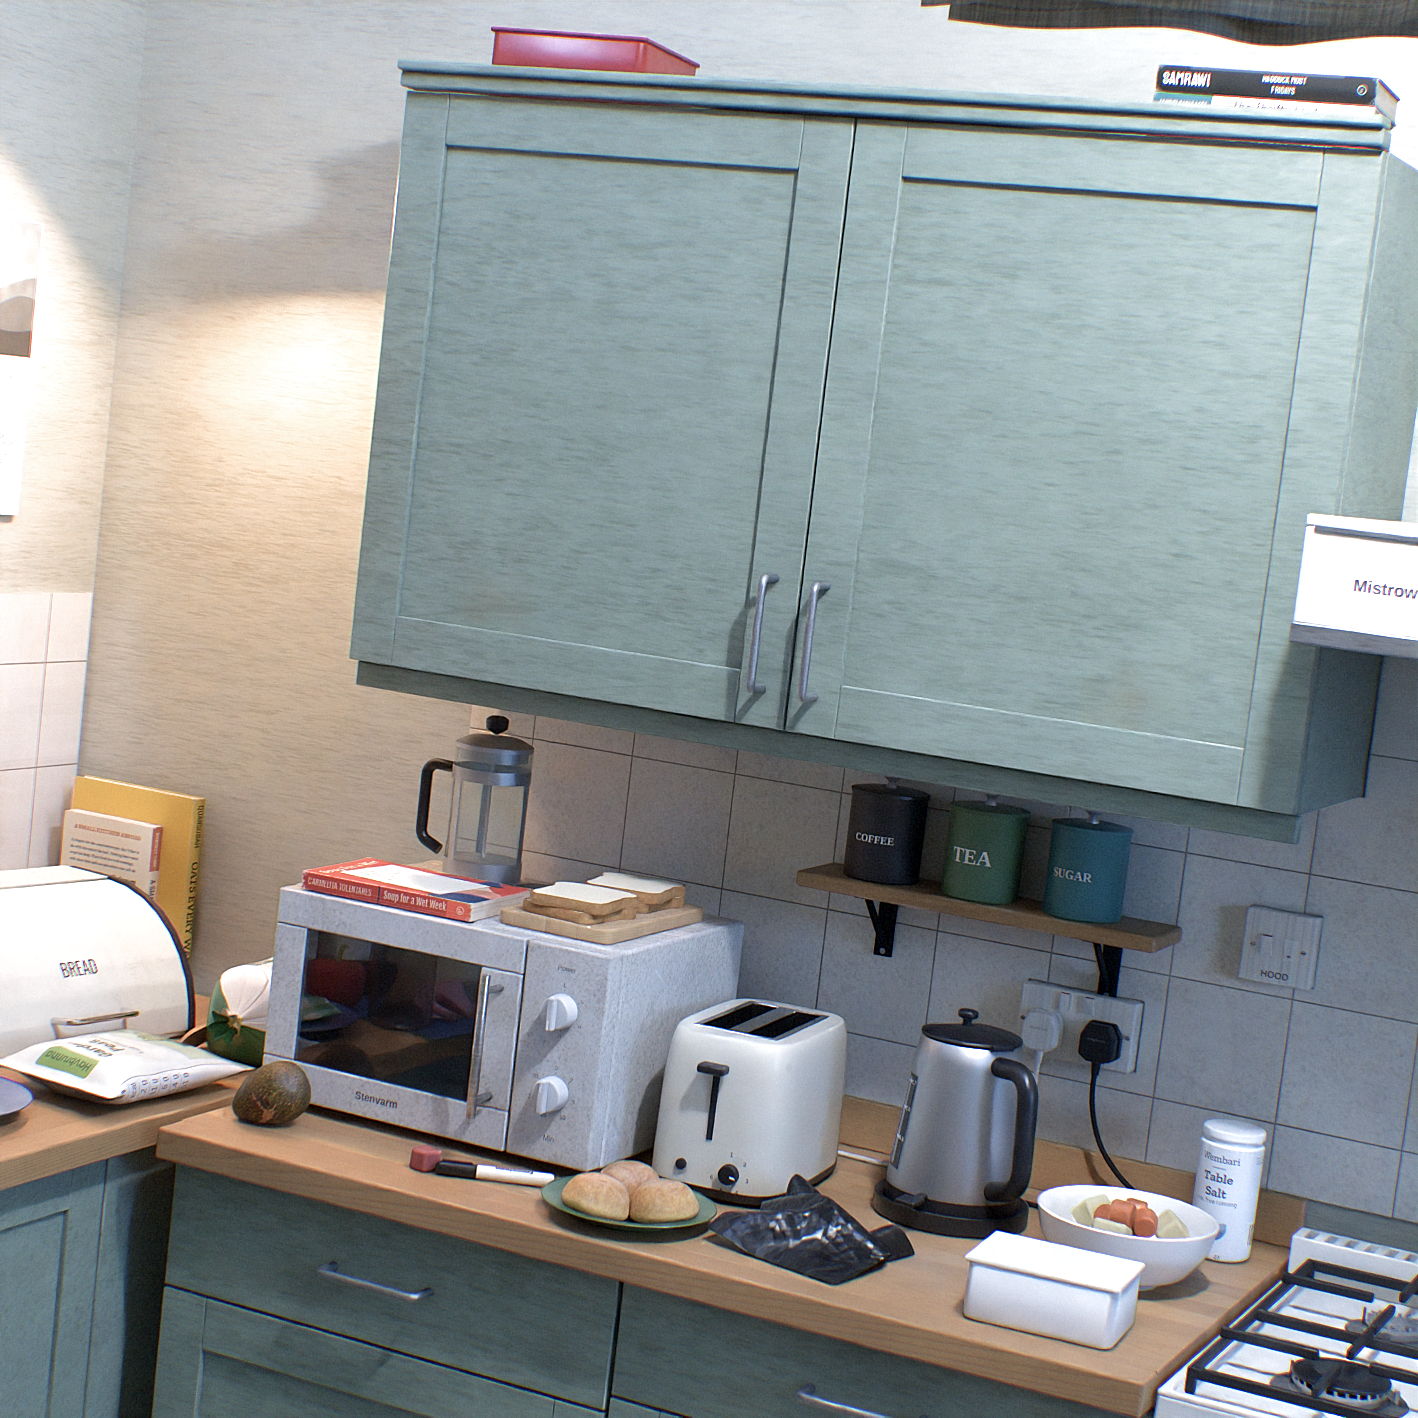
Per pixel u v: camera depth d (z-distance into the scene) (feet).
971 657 10.184
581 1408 10.025
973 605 10.172
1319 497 9.575
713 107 10.538
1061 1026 11.030
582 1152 10.507
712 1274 9.622
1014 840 10.929
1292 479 9.614
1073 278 9.953
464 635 11.089
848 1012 11.560
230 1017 11.575
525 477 10.966
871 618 10.350
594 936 10.598
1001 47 11.113
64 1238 10.596
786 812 11.644
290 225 12.623
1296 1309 10.159
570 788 12.089
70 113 12.546
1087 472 9.961
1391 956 10.568
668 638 10.722
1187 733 9.842
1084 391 9.953
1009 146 10.008
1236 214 9.685
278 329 12.675
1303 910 10.708
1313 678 9.635
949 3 4.326
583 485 10.855
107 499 13.138
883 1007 11.490
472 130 10.973
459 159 11.035
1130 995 11.025
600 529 10.831
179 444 12.943
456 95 10.998
